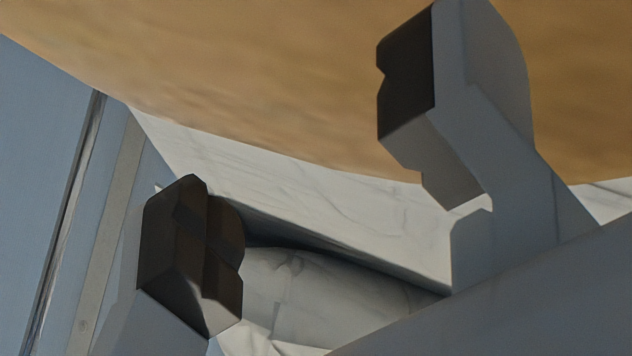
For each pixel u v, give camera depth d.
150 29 0.274
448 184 0.156
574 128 0.242
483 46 0.149
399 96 0.152
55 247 0.989
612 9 0.192
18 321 1.854
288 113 0.295
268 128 0.311
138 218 0.195
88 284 1.818
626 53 0.204
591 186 0.583
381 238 0.911
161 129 0.862
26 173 1.881
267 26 0.248
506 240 0.126
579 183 0.271
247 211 1.044
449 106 0.143
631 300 0.103
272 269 1.015
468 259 0.130
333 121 0.288
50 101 1.881
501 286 0.116
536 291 0.112
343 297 0.999
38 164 1.875
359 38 0.237
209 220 0.193
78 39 0.298
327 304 0.999
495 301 0.116
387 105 0.153
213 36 0.264
